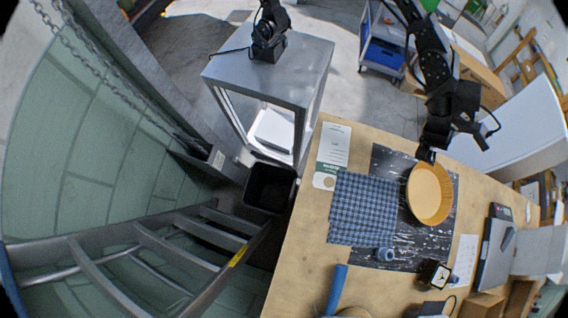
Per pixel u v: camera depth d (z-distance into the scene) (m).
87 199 0.365
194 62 1.749
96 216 0.405
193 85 1.660
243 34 0.674
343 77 1.641
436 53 0.210
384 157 0.539
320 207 0.507
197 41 1.850
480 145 0.238
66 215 0.276
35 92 0.126
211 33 1.877
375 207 0.492
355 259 0.464
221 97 0.764
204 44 1.825
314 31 1.829
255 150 1.333
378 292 0.433
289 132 1.226
